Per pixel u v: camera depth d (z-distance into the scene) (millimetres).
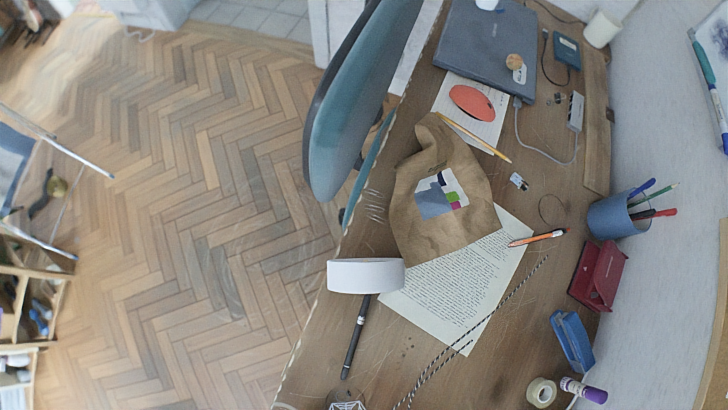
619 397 299
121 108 1284
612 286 370
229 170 1219
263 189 1204
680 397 192
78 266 1052
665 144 381
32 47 1446
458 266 423
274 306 1082
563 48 555
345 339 389
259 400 977
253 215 1172
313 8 1015
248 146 1253
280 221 1172
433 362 382
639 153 454
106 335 984
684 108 335
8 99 1295
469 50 515
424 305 406
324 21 1067
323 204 1200
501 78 501
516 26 549
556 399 370
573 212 458
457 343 393
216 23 1454
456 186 449
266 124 1286
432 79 513
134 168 1198
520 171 473
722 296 186
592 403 346
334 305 401
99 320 998
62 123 1248
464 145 468
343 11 1003
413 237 430
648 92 447
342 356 383
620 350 347
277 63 1383
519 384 378
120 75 1344
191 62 1373
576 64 545
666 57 387
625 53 544
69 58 1389
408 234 431
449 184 453
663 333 277
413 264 420
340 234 1171
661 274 325
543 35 569
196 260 1109
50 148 1202
